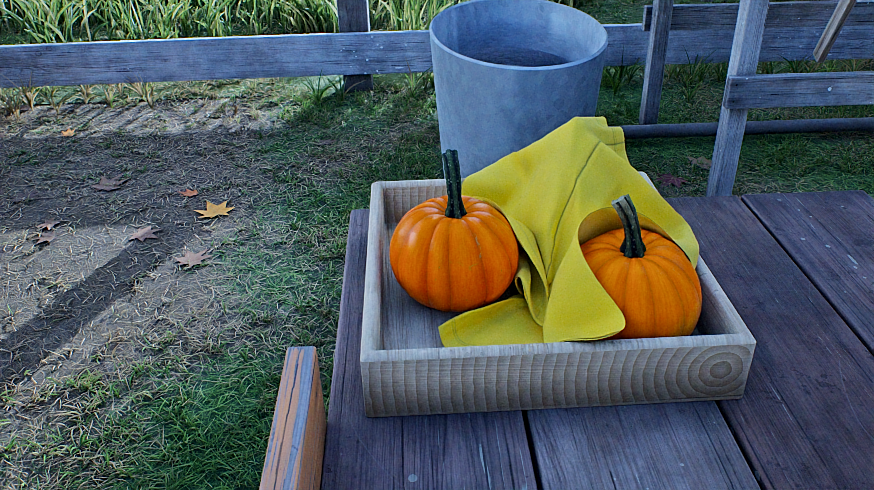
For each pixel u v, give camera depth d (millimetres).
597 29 1825
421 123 2364
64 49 2469
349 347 660
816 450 546
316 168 2078
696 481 524
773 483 521
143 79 2535
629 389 582
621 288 580
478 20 2080
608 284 584
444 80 1727
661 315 576
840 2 1467
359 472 538
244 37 2482
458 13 2024
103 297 1559
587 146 688
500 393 578
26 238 1785
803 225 829
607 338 593
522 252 744
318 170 2051
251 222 1825
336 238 1733
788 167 2027
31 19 3215
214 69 2529
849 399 591
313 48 2509
